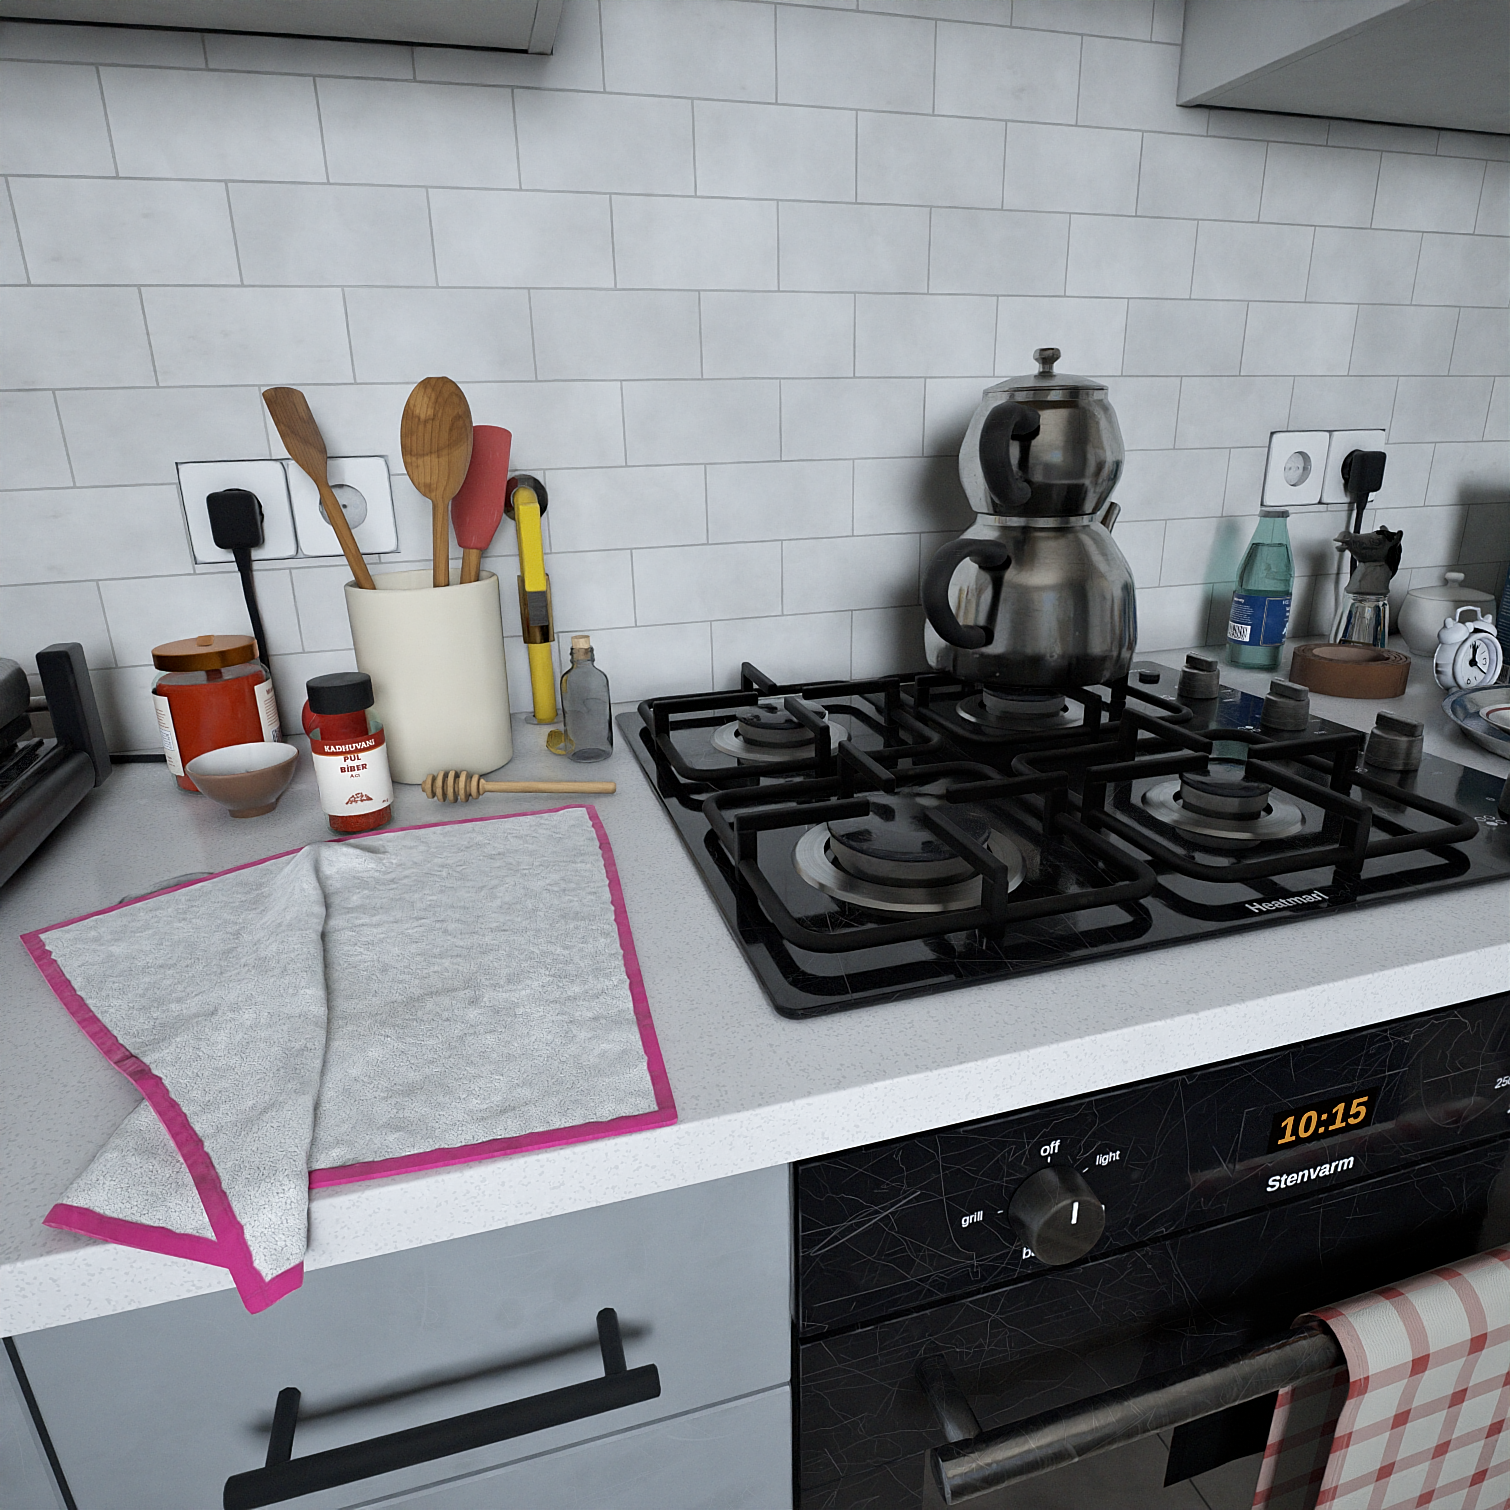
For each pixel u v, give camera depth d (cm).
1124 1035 42.4
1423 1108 53.3
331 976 47.5
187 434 77.7
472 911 53.6
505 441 76.6
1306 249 100.9
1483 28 74.4
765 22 80.4
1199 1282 52.3
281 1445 35.6
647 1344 42.4
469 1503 42.3
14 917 54.5
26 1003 46.1
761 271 86.4
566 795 71.1
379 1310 37.9
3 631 78.2
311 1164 35.2
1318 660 91.7
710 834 62.2
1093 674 77.6
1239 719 83.2
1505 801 62.2
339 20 69.2
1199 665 89.7
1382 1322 48.3
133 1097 39.3
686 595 93.4
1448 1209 57.2
